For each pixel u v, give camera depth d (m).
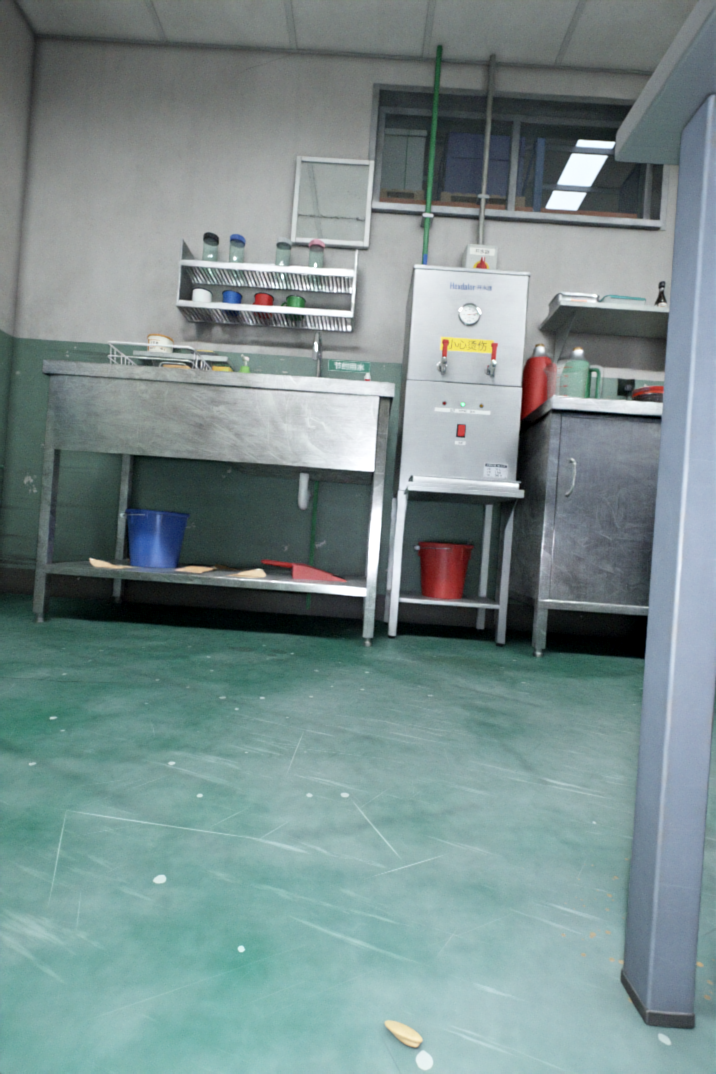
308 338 2.277
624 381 2.263
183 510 2.279
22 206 2.283
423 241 2.209
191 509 2.278
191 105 2.286
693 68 0.355
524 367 2.133
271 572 2.078
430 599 1.869
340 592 1.669
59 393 1.664
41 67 2.293
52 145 2.291
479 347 1.839
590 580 1.695
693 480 0.371
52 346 2.287
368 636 1.667
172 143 2.286
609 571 1.695
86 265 2.287
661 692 0.380
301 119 2.281
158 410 1.661
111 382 1.663
